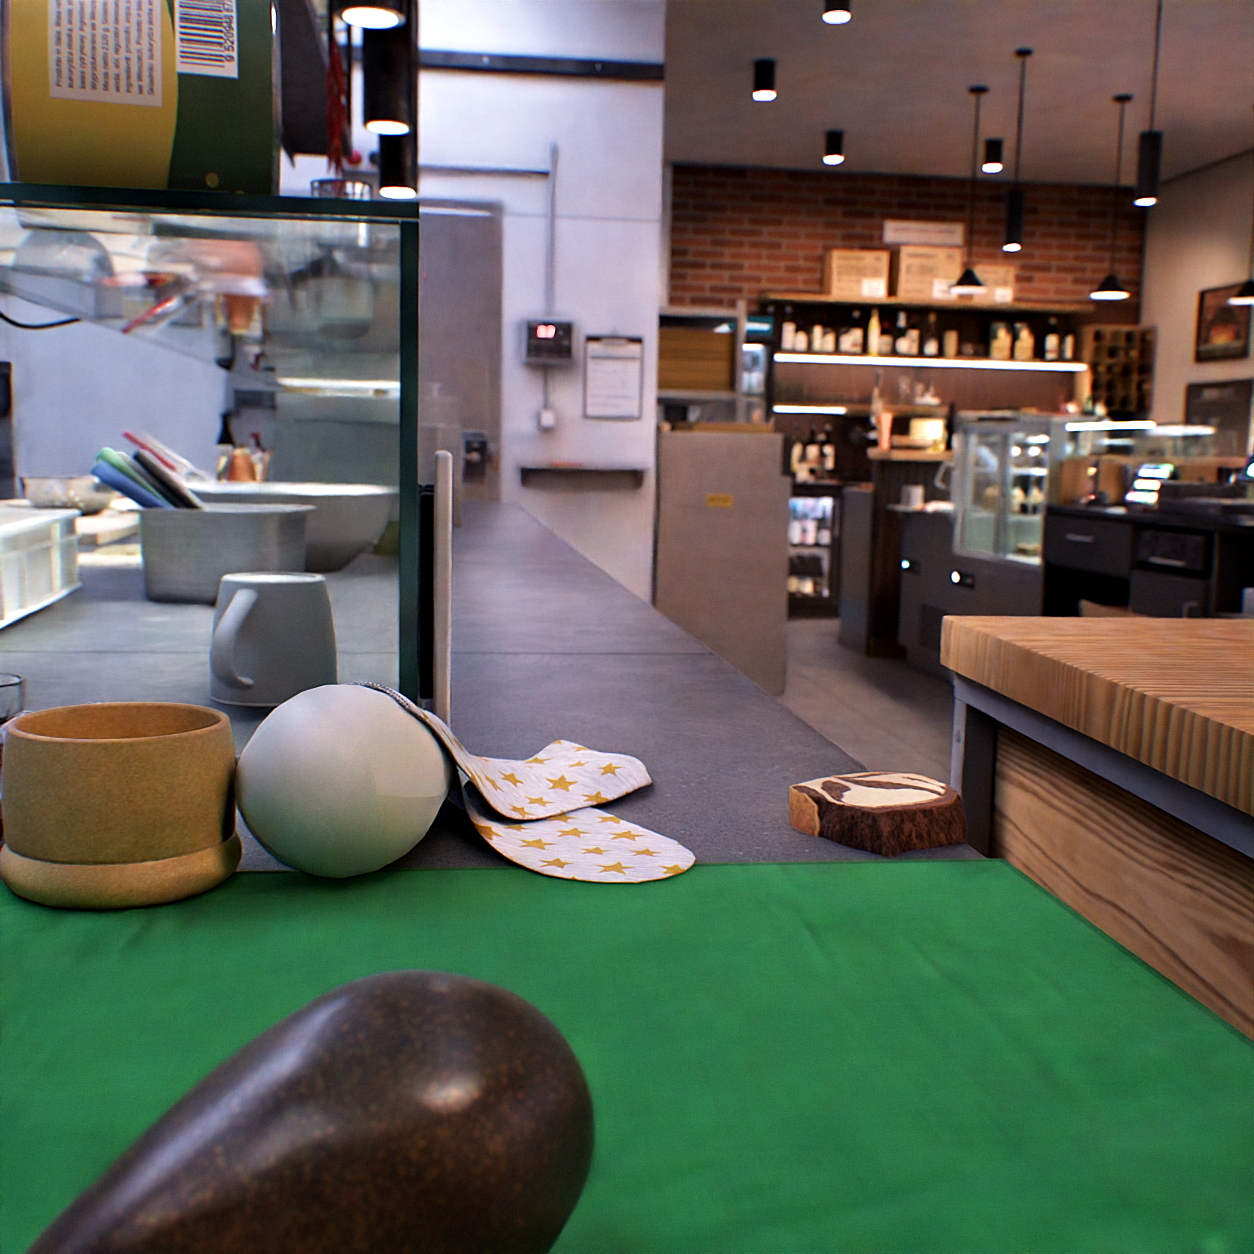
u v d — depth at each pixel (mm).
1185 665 767
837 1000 447
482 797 679
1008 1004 447
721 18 6288
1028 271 9904
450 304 5310
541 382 5435
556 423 5425
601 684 1046
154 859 516
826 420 9832
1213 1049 417
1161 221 9751
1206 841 688
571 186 5363
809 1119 367
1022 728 862
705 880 569
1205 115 7849
